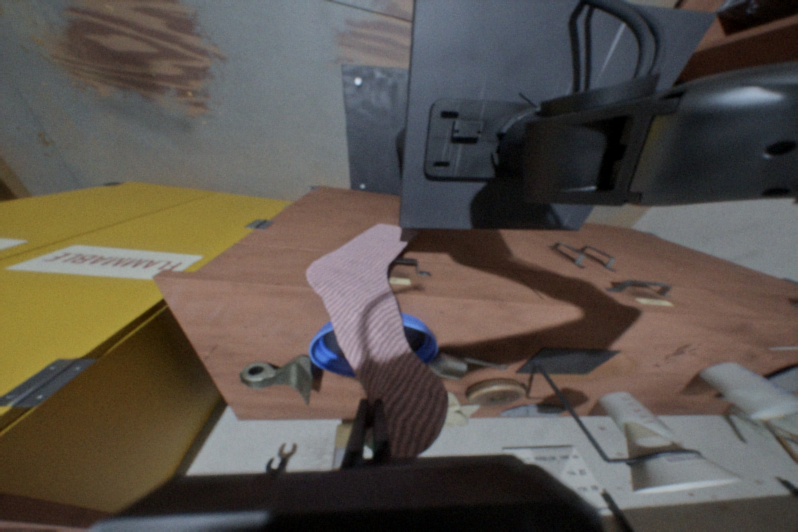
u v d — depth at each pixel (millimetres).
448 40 185
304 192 1042
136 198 753
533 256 579
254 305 312
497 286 409
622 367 509
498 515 51
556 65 199
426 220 288
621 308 379
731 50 603
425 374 176
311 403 531
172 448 457
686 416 798
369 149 934
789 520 573
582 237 847
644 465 312
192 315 317
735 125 87
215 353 379
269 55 749
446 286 381
